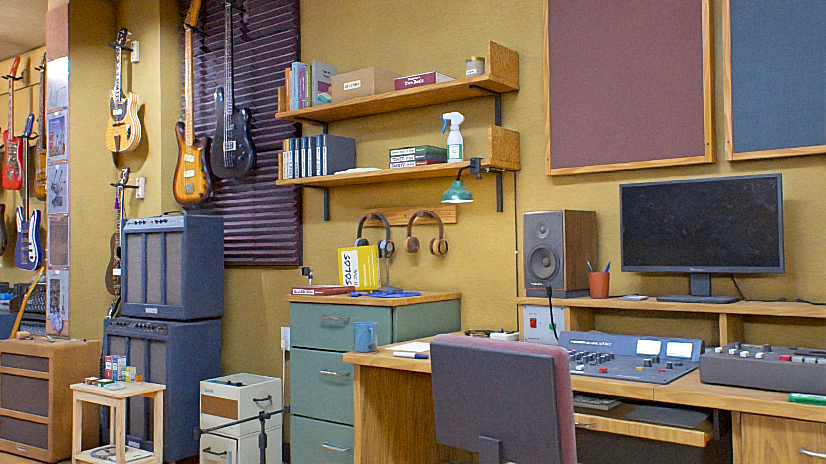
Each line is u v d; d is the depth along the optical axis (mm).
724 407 1620
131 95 3991
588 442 2534
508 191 2833
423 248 3088
